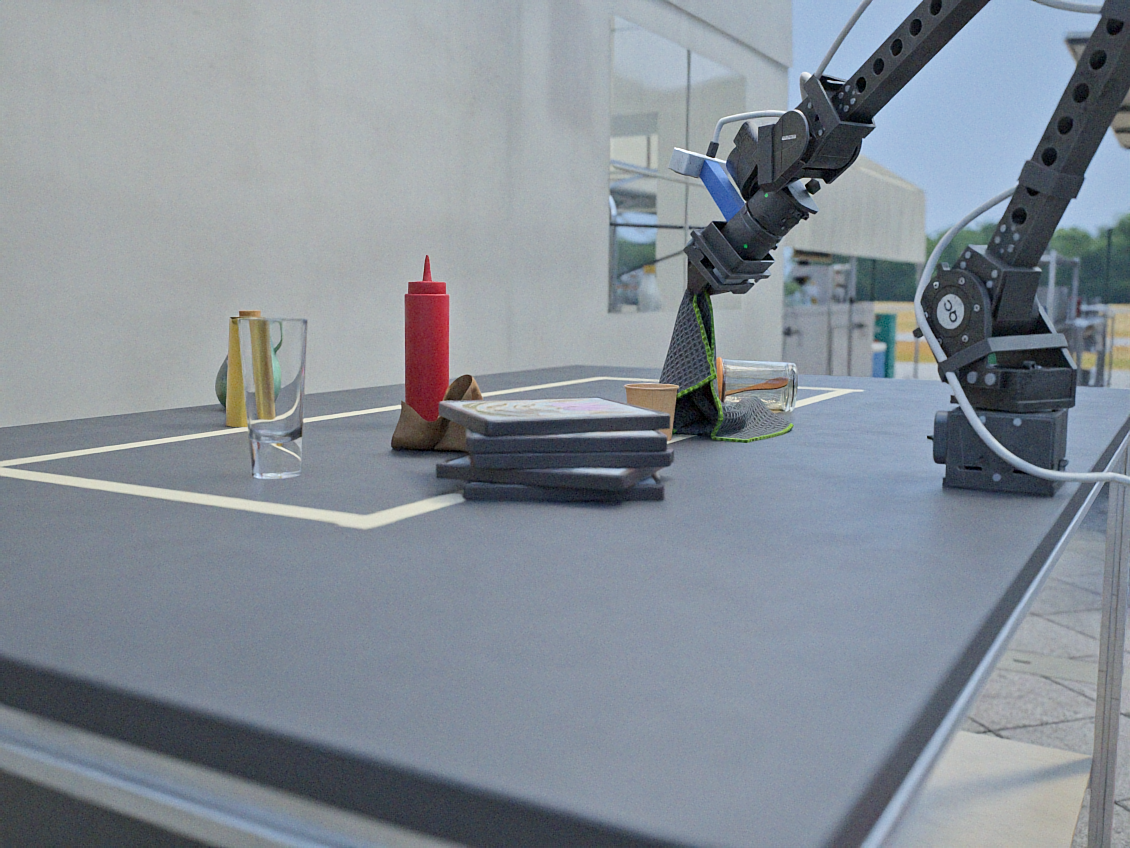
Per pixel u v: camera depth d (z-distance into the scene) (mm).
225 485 949
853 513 845
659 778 383
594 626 556
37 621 559
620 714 441
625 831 349
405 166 2144
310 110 1899
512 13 2445
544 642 531
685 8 3196
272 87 1819
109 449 1155
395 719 434
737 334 3714
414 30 2144
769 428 1331
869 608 591
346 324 2014
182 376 1698
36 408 1480
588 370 2345
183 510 841
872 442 1246
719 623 563
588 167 2776
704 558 700
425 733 421
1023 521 819
